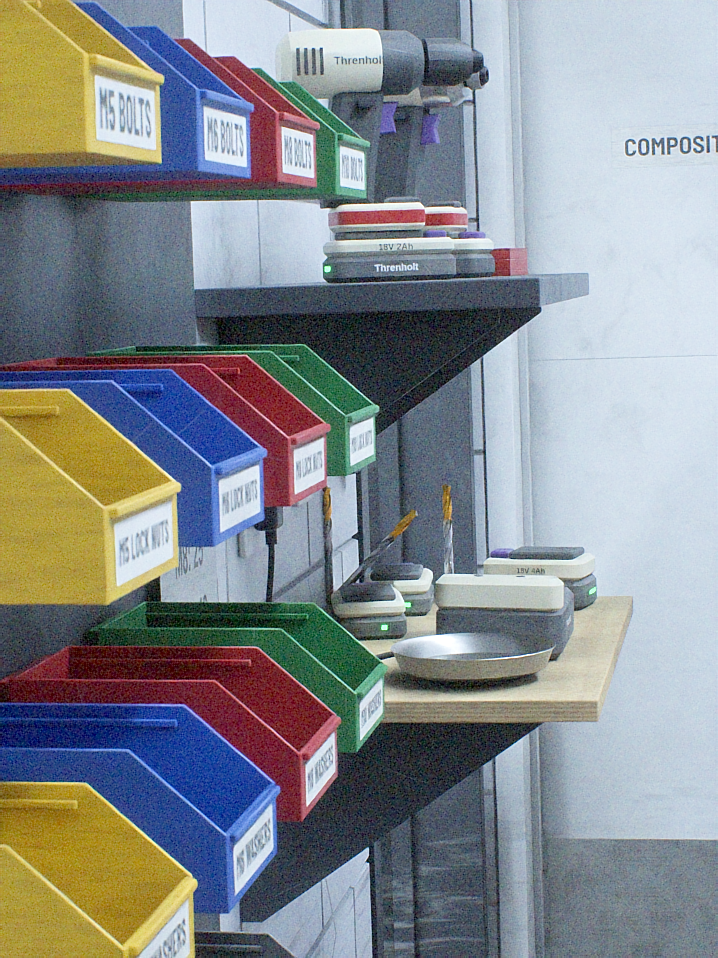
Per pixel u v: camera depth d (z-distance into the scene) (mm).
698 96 4075
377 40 2082
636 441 4148
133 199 1631
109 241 1707
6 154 973
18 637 1478
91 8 1164
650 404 4138
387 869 4022
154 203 1839
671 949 4221
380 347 2079
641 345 4131
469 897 4003
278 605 1714
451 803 3993
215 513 1183
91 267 1659
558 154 4124
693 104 4078
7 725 1335
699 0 4059
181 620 1727
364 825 2122
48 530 984
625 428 4149
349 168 1603
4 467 985
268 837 1293
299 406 1494
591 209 4123
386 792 2116
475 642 2167
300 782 1391
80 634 1614
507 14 4054
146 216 1814
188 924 1110
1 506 987
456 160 3890
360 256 2087
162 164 1166
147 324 1811
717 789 4182
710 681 4166
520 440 4134
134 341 1771
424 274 2094
